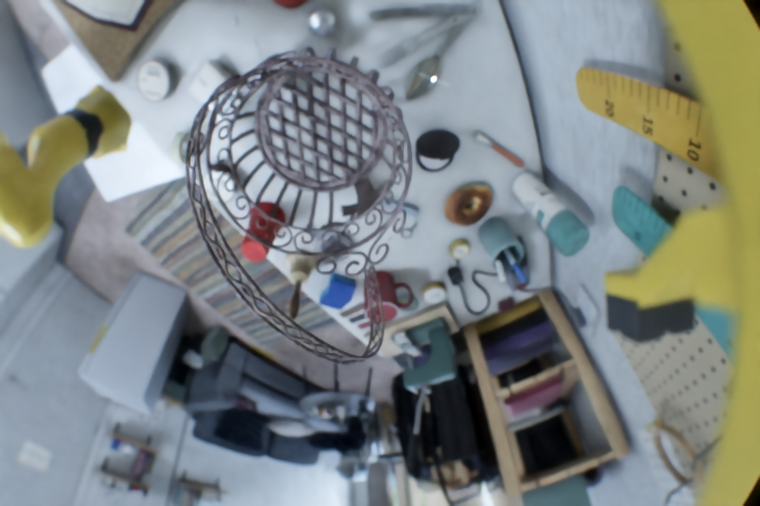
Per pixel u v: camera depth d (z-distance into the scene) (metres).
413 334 0.787
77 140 0.340
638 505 0.359
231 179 0.447
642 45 0.140
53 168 0.292
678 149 0.126
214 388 1.788
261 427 2.339
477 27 0.325
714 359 0.143
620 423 0.459
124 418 1.549
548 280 0.735
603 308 0.455
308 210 0.537
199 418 1.967
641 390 0.344
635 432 0.380
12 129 0.599
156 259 1.548
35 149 0.266
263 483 2.416
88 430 1.234
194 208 0.147
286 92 0.385
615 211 0.249
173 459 1.745
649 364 0.280
